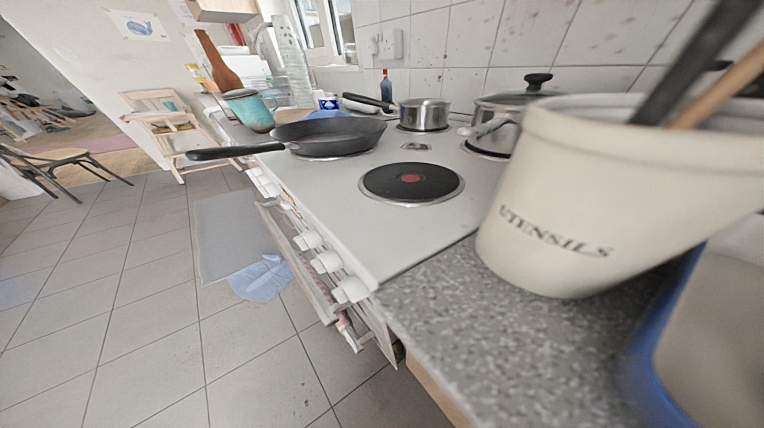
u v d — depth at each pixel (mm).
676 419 80
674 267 157
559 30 423
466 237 232
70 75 1755
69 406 736
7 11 1470
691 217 86
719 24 53
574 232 112
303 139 507
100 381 793
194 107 2277
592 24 388
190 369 815
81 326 968
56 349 890
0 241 1490
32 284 1173
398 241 223
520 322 147
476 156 410
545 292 157
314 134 539
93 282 1171
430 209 269
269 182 484
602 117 145
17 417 716
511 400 114
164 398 745
